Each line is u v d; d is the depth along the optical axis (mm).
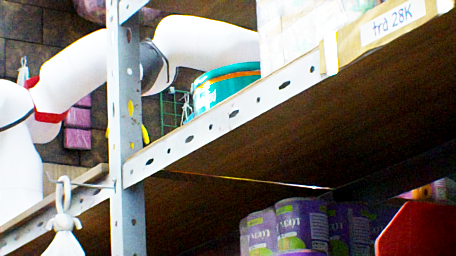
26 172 2498
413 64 1405
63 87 2497
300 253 1435
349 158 1786
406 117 1605
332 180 1906
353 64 1395
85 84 2497
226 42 2389
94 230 2161
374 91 1493
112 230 1754
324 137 1674
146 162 1690
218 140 1661
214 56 2392
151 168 1672
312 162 1796
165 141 1644
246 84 1602
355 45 1277
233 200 1997
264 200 2009
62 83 2494
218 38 2388
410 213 1257
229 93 1607
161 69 2411
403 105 1554
